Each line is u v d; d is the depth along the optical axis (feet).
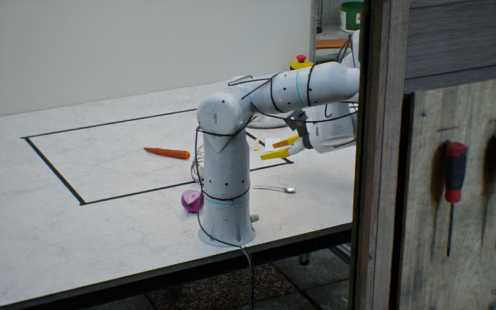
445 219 5.715
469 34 5.567
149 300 14.017
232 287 14.291
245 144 8.840
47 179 10.410
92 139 11.441
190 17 12.848
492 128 5.635
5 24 11.760
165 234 9.288
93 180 10.395
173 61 12.946
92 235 9.259
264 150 11.175
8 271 8.631
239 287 14.292
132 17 12.476
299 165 10.794
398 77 5.276
